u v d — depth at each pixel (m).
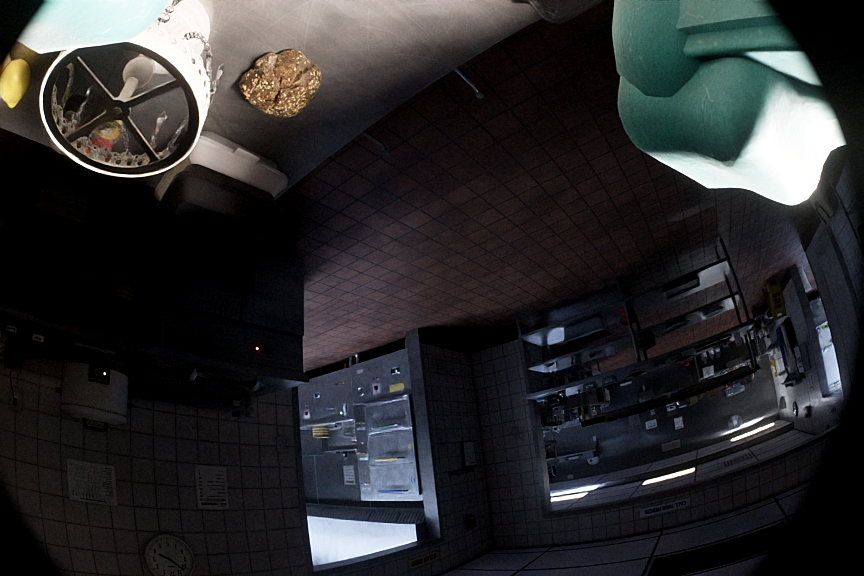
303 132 0.639
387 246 2.739
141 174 0.415
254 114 0.584
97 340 1.350
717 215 2.667
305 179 2.028
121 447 1.767
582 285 3.729
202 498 2.024
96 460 1.607
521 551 3.611
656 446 8.300
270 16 0.428
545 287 3.672
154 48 0.269
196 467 2.089
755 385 6.920
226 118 0.579
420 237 2.674
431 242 2.746
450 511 3.670
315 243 2.608
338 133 0.653
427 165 2.033
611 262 3.313
